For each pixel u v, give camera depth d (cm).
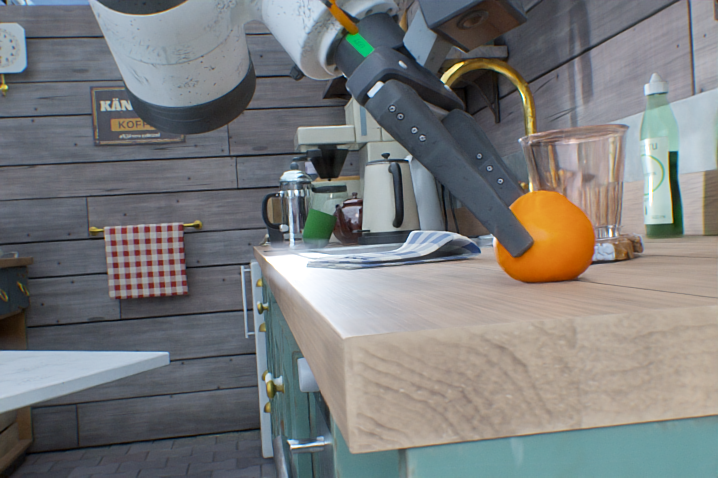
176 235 359.7
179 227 360.1
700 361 28.3
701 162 108.8
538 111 168.1
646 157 105.9
